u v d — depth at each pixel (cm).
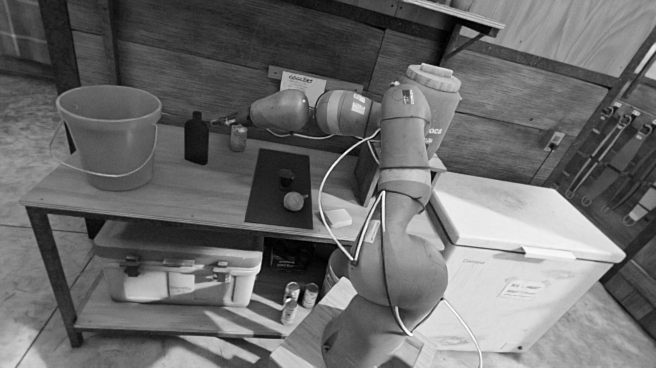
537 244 131.5
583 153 301.6
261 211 113.9
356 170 148.4
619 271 244.2
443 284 72.7
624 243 263.0
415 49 141.3
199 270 128.9
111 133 91.8
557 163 184.5
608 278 255.6
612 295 250.9
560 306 159.1
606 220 279.2
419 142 80.8
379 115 95.5
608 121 290.3
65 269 162.0
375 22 133.2
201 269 128.7
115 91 107.4
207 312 144.0
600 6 139.2
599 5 139.0
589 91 161.4
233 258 127.8
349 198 134.1
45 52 281.3
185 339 148.4
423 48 141.4
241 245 132.8
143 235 125.1
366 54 140.5
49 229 103.4
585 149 300.8
